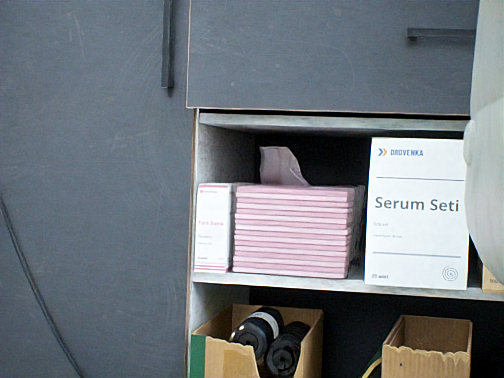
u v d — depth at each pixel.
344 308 2.006
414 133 1.645
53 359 1.576
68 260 1.567
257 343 1.508
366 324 1.998
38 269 1.578
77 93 1.557
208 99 1.449
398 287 1.485
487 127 0.330
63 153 1.564
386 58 1.397
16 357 1.589
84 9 1.551
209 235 1.521
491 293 1.459
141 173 1.540
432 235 1.429
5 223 1.558
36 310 1.580
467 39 1.374
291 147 2.019
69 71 1.559
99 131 1.552
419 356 1.418
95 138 1.553
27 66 1.573
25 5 1.571
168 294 1.536
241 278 1.533
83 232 1.561
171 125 1.528
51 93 1.566
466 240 1.421
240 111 1.698
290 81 1.424
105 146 1.550
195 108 1.529
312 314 1.811
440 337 1.701
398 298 1.984
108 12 1.544
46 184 1.571
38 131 1.572
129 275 1.548
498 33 0.318
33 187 1.576
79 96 1.557
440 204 1.426
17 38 1.575
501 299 1.456
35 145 1.573
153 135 1.534
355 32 1.404
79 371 1.532
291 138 2.018
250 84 1.436
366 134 1.787
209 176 1.632
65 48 1.559
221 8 1.442
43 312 1.543
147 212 1.539
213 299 1.704
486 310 1.950
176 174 1.529
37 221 1.576
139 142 1.539
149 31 1.531
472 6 1.372
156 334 1.542
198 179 1.557
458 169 1.420
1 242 1.589
